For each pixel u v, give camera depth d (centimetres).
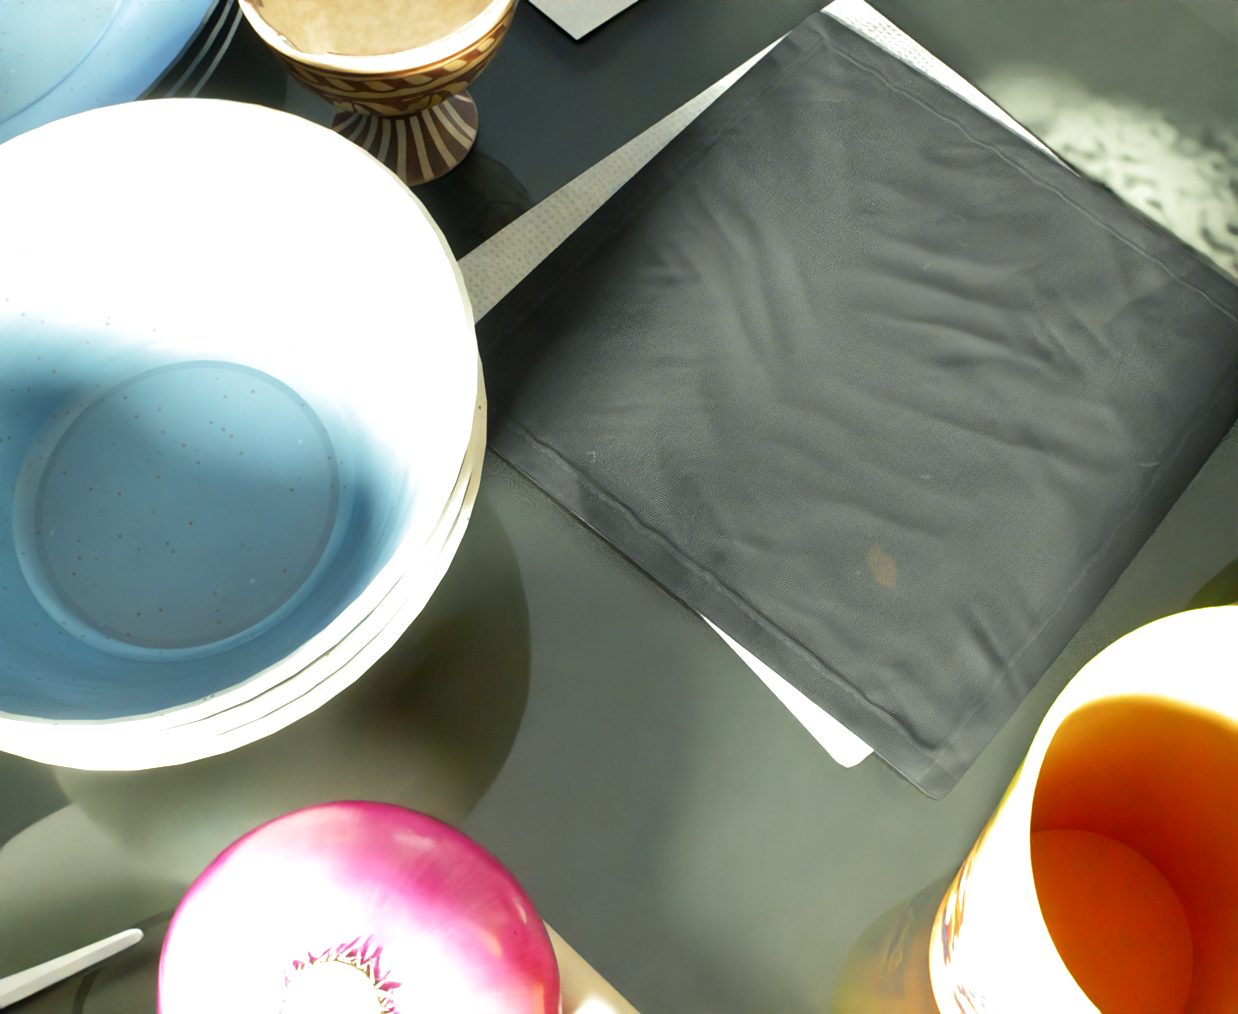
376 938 29.1
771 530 39.4
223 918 29.7
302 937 29.1
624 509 39.7
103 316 37.5
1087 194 43.4
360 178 34.1
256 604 35.8
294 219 35.8
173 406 38.0
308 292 36.7
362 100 38.5
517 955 30.3
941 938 33.1
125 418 37.9
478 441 33.5
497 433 40.7
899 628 38.3
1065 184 43.6
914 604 38.6
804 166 43.9
